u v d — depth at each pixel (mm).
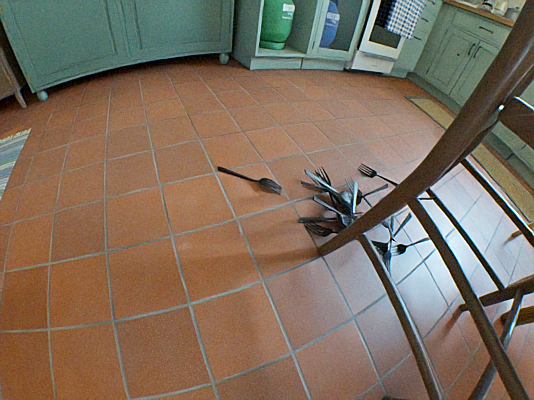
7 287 396
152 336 358
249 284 421
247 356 330
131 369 315
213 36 1045
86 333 353
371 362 284
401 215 501
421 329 296
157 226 514
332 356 309
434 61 1094
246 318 377
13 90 892
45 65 876
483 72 703
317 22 917
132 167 642
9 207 554
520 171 606
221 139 716
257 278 428
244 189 579
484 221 442
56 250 469
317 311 372
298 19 1012
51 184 610
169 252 471
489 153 742
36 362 299
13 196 583
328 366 298
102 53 950
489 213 460
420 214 199
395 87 1208
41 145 749
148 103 894
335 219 495
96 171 638
